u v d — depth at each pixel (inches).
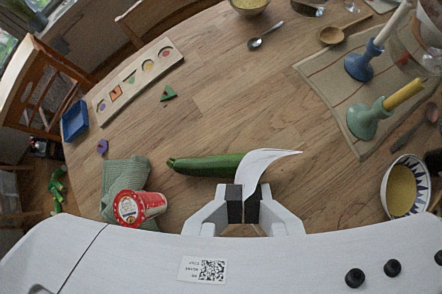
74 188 17.00
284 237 2.33
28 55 19.16
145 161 15.33
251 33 16.93
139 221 10.80
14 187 41.65
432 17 12.10
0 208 33.49
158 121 16.59
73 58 46.50
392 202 11.23
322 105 14.70
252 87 15.85
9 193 38.41
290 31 16.40
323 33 15.54
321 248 2.02
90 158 17.22
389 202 11.29
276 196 14.03
